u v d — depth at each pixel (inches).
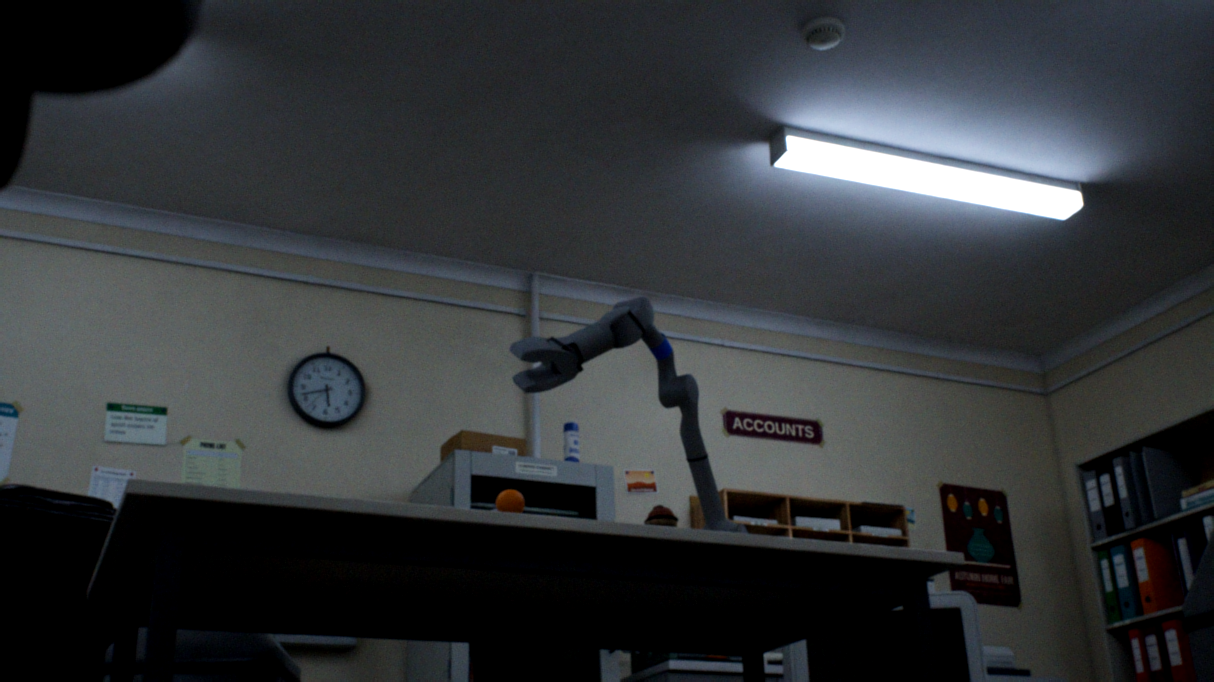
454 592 108.17
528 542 92.66
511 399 216.56
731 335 240.01
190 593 105.46
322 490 197.71
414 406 208.97
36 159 186.42
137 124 179.09
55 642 124.63
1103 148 193.05
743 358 239.19
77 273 194.64
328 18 159.32
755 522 213.09
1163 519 218.64
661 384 114.10
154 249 200.91
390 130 182.48
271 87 172.14
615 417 223.46
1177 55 172.09
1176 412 236.15
